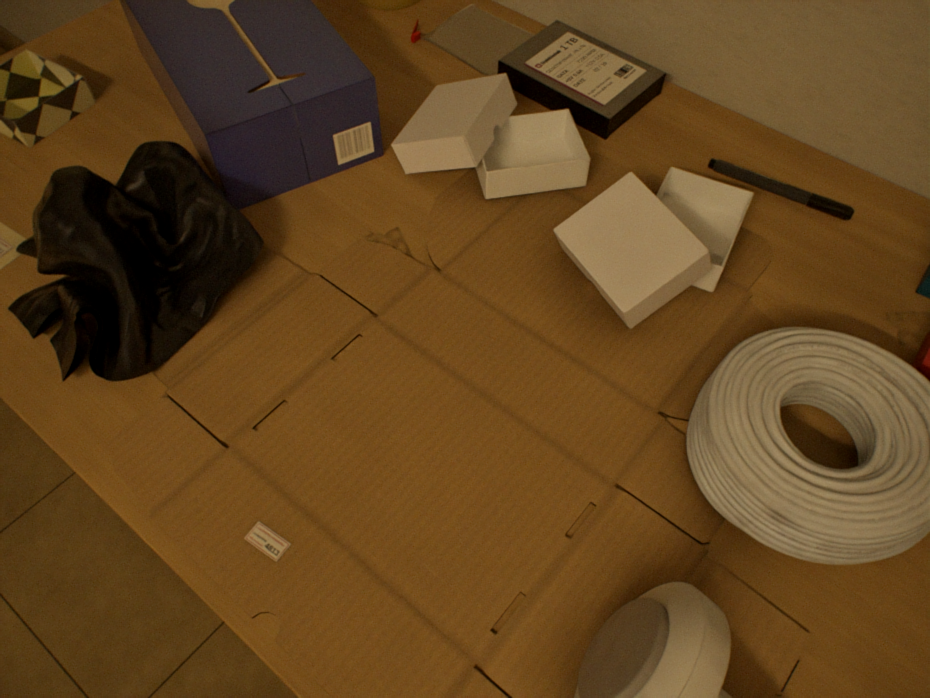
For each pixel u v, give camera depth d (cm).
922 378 52.9
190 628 131.2
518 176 69.4
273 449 56.1
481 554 51.5
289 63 68.7
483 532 52.4
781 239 68.7
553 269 66.2
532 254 67.2
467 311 63.5
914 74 66.7
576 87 77.1
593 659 43.3
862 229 69.4
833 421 57.9
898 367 53.6
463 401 58.5
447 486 54.4
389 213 70.5
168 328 62.1
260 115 64.5
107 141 76.1
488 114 69.8
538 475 54.9
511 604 49.9
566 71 78.6
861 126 72.7
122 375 58.2
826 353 54.5
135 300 58.4
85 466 55.6
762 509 49.0
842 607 49.9
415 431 57.0
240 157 66.5
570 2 85.3
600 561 51.3
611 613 49.3
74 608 133.2
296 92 66.3
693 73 80.9
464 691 46.6
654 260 60.3
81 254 57.5
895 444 51.0
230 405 58.2
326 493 54.1
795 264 67.0
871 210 70.8
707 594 50.0
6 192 71.9
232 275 63.1
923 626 49.2
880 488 48.7
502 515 53.1
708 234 68.6
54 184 58.0
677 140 76.5
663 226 61.1
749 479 49.3
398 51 85.0
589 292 64.7
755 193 72.1
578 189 72.0
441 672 47.2
